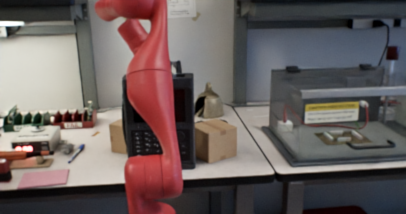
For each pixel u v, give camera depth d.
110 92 1.776
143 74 0.805
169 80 0.828
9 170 1.108
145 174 0.747
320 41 1.804
